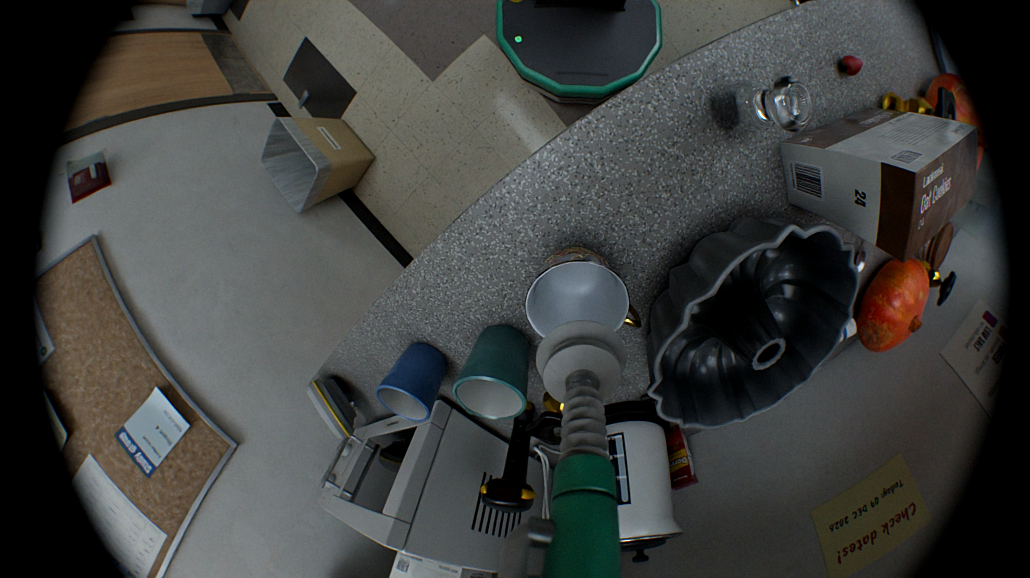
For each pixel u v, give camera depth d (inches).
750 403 9.22
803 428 10.40
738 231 6.84
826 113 4.50
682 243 9.11
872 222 3.06
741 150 6.68
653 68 28.22
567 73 24.29
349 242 40.54
